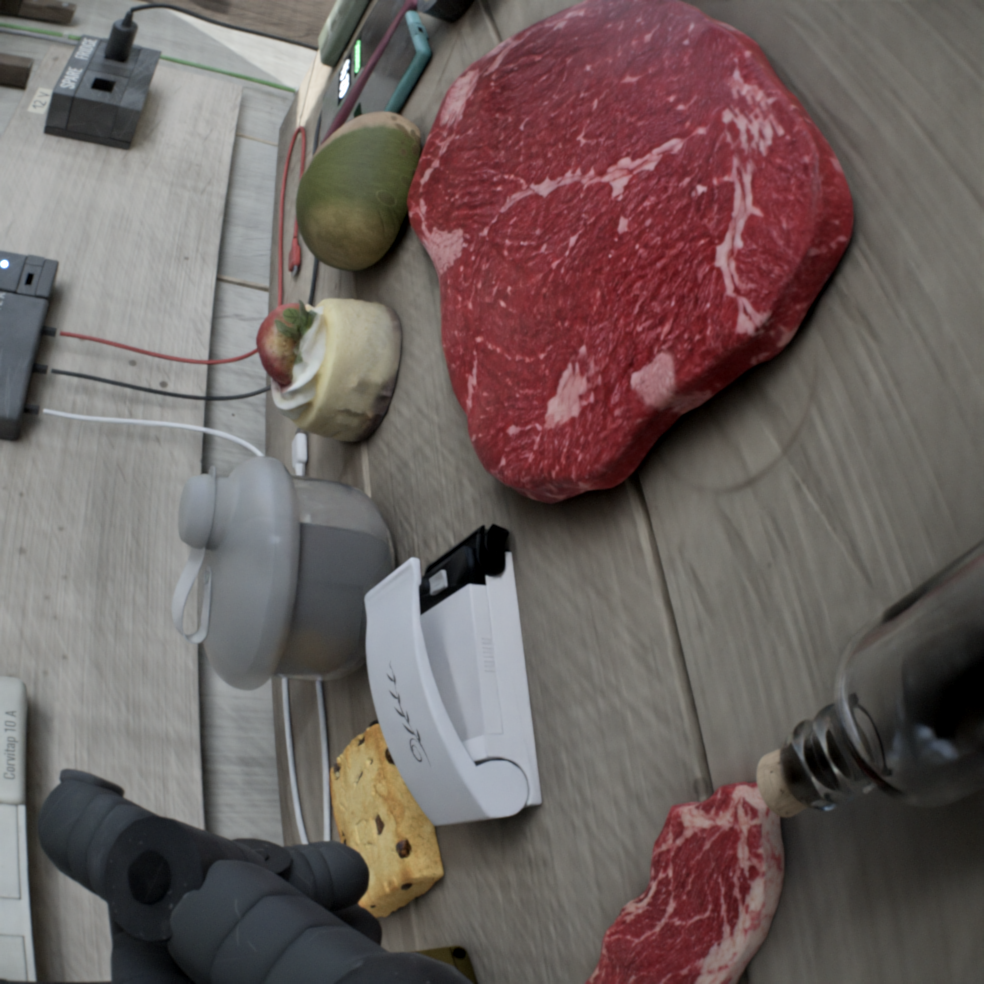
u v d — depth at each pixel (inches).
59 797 3.74
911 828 5.61
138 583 19.76
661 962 7.18
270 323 15.81
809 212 6.82
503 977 10.10
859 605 6.56
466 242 12.84
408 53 18.07
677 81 8.66
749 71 7.65
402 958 2.91
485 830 11.12
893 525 6.37
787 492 7.49
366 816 12.95
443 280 13.41
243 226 29.40
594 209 9.71
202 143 29.28
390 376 16.07
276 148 32.83
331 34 25.24
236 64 34.74
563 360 9.93
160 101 29.30
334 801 14.40
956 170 5.98
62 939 14.22
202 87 31.12
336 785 14.31
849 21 7.09
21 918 12.95
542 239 10.76
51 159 24.82
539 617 10.81
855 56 7.04
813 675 6.87
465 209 12.98
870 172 6.88
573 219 10.16
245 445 22.47
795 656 7.09
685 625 8.44
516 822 10.51
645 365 8.62
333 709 16.74
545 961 9.40
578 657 9.96
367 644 11.44
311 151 26.46
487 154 12.68
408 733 10.41
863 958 5.61
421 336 15.48
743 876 6.63
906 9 6.39
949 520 5.88
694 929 6.96
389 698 10.74
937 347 6.14
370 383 15.95
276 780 19.99
